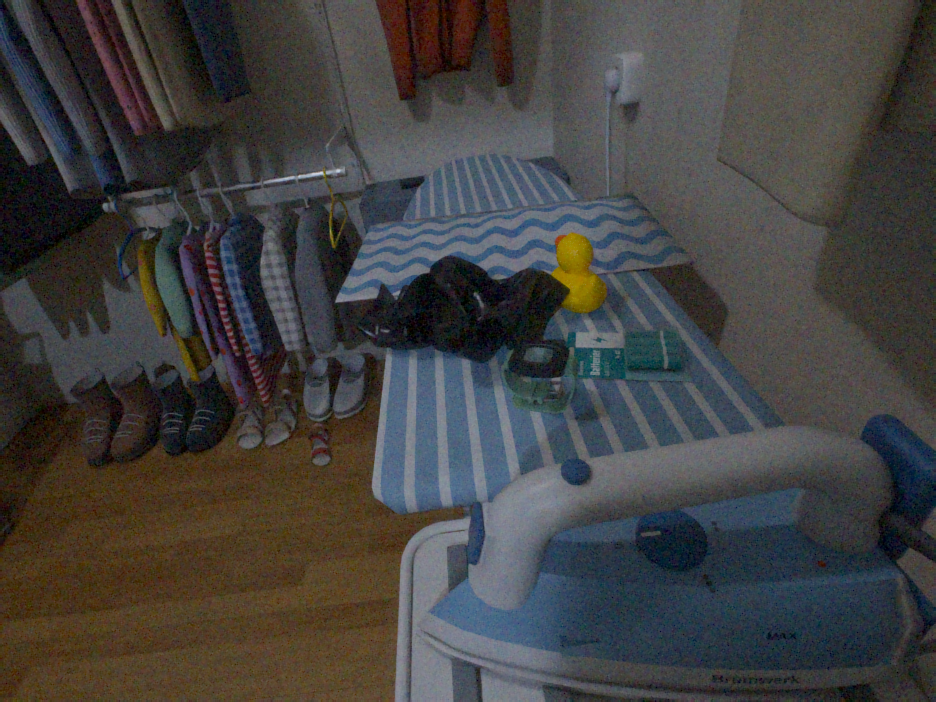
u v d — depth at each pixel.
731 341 0.726
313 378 1.935
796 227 0.555
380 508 1.514
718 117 0.680
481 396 0.505
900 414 0.452
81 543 1.560
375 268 0.792
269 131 1.647
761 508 0.295
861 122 0.293
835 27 0.302
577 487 0.244
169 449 1.802
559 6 1.396
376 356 2.166
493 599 0.277
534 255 0.747
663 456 0.247
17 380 2.138
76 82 1.028
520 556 0.256
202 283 1.462
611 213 0.811
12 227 1.255
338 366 2.181
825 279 0.522
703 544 0.273
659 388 0.479
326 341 1.475
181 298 1.437
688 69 0.742
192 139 1.456
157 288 1.452
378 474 0.438
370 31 1.505
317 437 1.727
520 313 0.522
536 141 1.705
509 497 0.256
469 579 0.291
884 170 0.434
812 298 0.546
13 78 1.042
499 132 1.683
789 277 0.579
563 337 0.572
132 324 2.029
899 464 0.248
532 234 0.790
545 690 0.299
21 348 2.067
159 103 1.065
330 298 1.435
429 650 0.332
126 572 1.448
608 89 0.940
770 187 0.382
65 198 1.434
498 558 0.262
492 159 1.265
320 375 2.067
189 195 1.415
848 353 0.505
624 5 0.945
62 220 1.421
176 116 1.099
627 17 0.939
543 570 0.282
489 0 1.385
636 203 0.866
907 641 0.254
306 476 1.665
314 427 1.791
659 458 0.246
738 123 0.425
